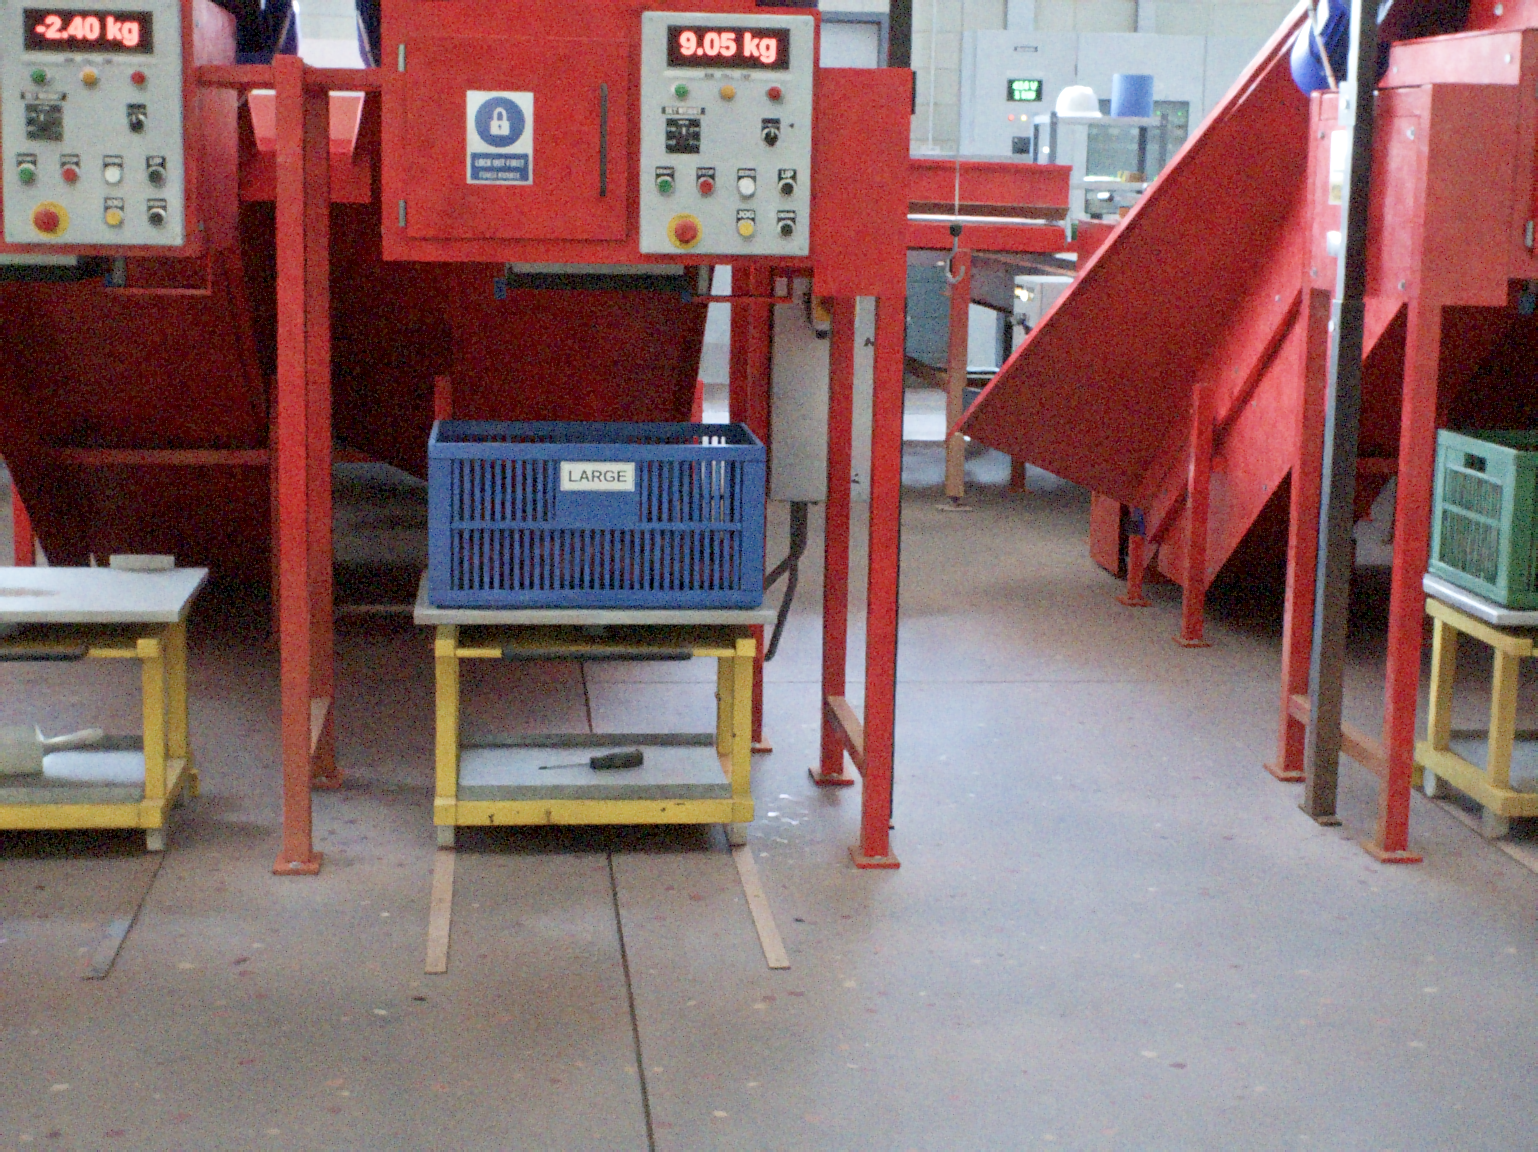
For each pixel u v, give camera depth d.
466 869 4.408
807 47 4.199
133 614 4.331
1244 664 6.391
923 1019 3.682
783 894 4.297
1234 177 6.023
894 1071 3.468
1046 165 9.063
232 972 3.829
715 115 4.201
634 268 4.400
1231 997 3.809
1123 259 6.462
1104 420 7.175
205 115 4.302
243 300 5.710
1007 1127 3.274
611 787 4.494
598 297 5.724
